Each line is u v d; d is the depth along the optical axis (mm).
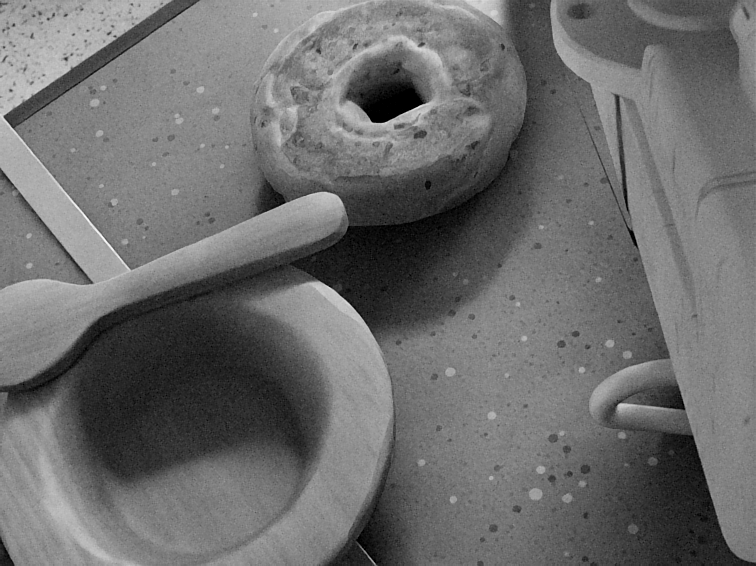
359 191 414
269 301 394
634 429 358
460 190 420
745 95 237
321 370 380
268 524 382
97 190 469
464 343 410
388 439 364
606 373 396
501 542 375
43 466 381
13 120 493
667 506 372
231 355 407
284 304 392
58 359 391
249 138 468
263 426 401
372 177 413
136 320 400
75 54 1795
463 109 421
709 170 224
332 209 398
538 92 454
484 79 427
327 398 375
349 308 388
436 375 406
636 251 415
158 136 476
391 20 445
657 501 373
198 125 475
